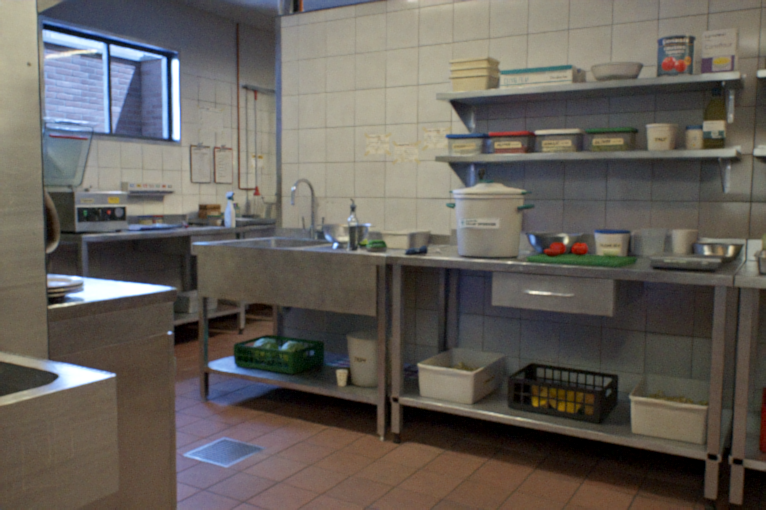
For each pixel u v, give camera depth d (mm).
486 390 3169
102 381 966
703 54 2874
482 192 2910
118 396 1613
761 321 2977
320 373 3627
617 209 3248
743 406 2429
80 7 4933
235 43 6296
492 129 3534
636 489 2698
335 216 4066
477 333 3657
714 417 2480
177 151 5772
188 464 2910
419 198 3778
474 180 3604
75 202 4371
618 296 2688
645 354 3231
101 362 1568
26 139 1228
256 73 6559
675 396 2957
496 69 3347
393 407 3165
